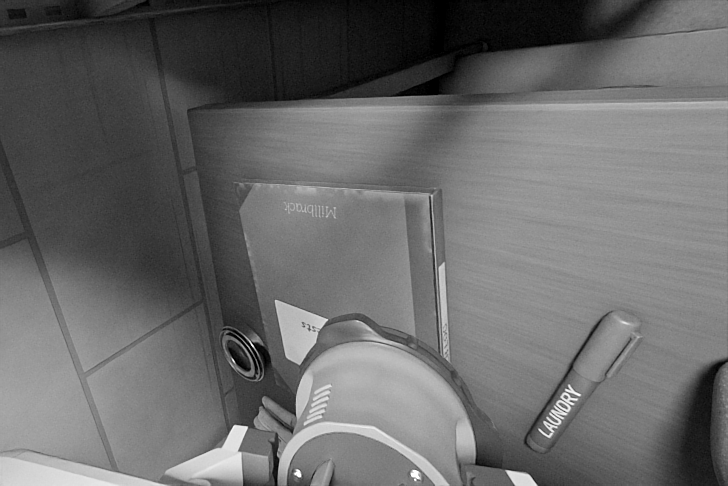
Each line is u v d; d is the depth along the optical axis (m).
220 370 0.699
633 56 0.628
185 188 0.567
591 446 0.264
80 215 0.475
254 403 0.628
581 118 0.211
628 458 0.249
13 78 0.400
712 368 0.205
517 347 0.279
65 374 0.506
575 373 0.246
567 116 0.215
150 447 0.628
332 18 0.698
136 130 0.499
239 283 0.537
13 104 0.405
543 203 0.237
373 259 0.330
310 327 0.427
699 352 0.207
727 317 0.195
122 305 0.539
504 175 0.248
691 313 0.204
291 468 0.118
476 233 0.273
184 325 0.621
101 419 0.556
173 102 0.526
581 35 0.797
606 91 0.219
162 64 0.504
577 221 0.227
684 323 0.208
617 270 0.221
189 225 0.586
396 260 0.313
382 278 0.330
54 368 0.494
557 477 0.289
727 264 0.189
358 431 0.108
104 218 0.496
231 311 0.581
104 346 0.534
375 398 0.122
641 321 0.221
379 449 0.106
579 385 0.245
